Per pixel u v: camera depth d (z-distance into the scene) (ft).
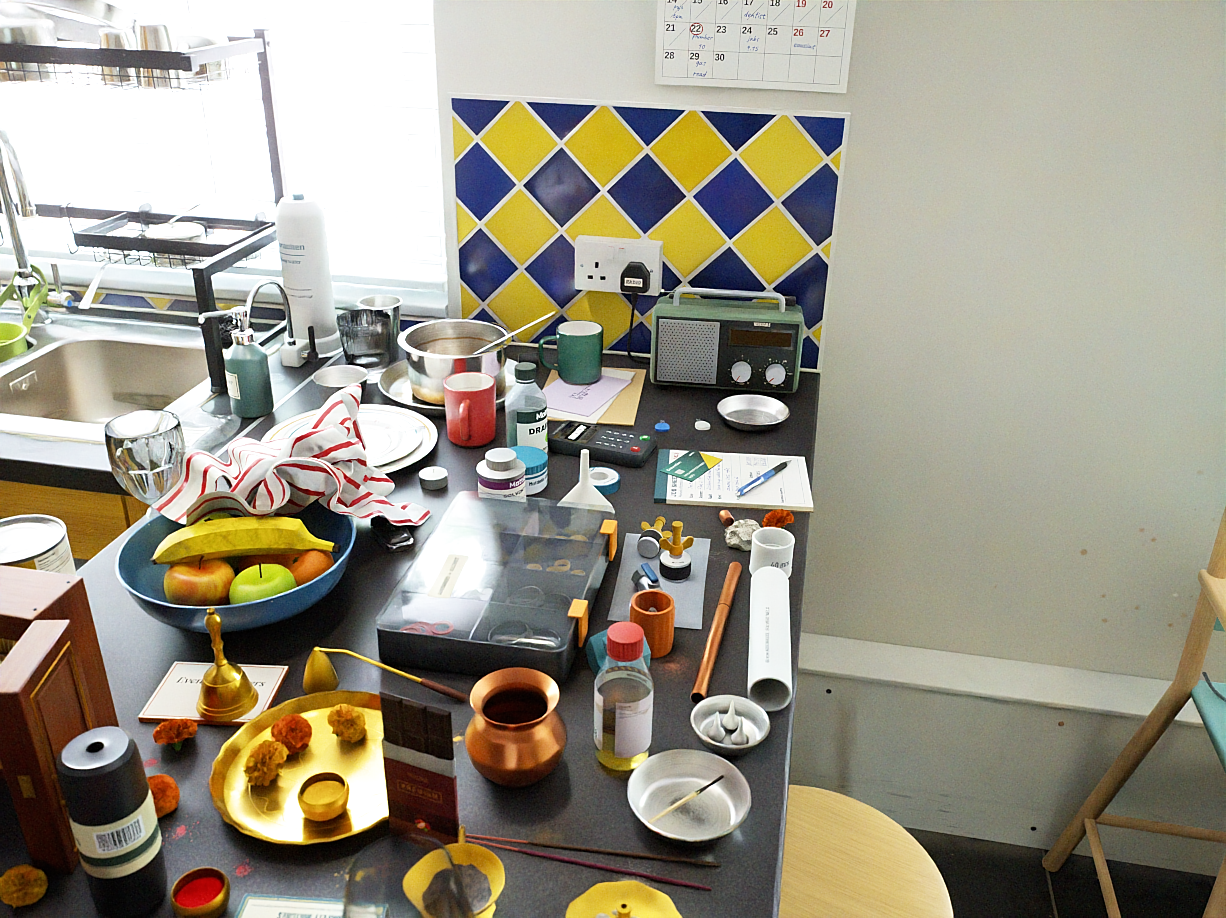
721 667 3.635
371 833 2.943
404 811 2.876
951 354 5.898
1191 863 6.639
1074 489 6.100
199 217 6.210
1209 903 4.635
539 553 4.142
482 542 3.984
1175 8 4.972
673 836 2.852
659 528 4.317
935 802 6.825
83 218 6.364
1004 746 6.532
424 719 2.701
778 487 4.757
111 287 6.720
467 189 6.005
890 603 6.666
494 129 5.826
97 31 5.720
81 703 2.848
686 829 2.973
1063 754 6.473
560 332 5.666
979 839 6.885
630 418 5.431
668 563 4.054
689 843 2.880
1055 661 6.615
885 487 6.327
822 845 4.035
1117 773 5.930
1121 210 5.401
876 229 5.682
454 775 2.752
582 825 2.985
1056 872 6.655
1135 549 6.186
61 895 2.736
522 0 5.529
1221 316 5.529
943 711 6.508
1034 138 5.334
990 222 5.552
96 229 6.006
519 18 5.571
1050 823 6.718
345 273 6.527
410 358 5.497
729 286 5.951
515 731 2.994
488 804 3.048
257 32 5.650
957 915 6.348
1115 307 5.615
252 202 7.175
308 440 4.041
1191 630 5.307
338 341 6.165
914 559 6.498
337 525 4.061
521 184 5.934
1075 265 5.562
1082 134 5.283
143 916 2.684
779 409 5.495
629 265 5.818
